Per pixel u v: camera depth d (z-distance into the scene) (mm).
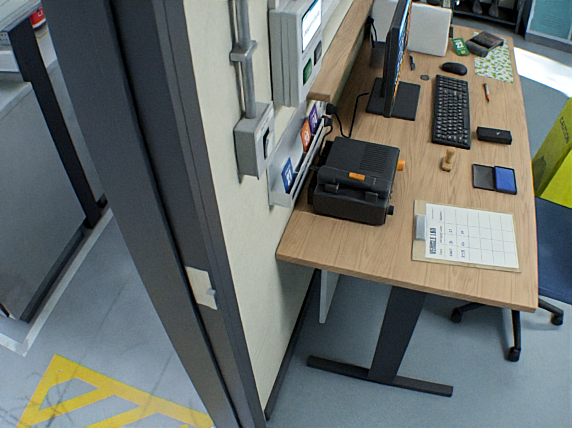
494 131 1586
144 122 615
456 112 1670
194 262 827
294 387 1778
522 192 1420
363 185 1288
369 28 2176
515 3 3848
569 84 3214
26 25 1569
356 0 1680
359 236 1324
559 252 1579
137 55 536
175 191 700
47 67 1760
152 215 742
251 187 993
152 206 725
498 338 1867
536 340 1841
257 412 1456
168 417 1694
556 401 1638
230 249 944
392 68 1378
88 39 537
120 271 2171
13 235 1774
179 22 543
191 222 744
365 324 1956
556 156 1822
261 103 871
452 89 1783
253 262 1119
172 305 982
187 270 852
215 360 1134
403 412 1683
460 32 2169
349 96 1779
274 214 1215
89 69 573
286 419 1689
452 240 1295
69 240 2171
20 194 1776
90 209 2299
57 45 557
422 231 1309
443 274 1227
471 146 1573
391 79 1407
